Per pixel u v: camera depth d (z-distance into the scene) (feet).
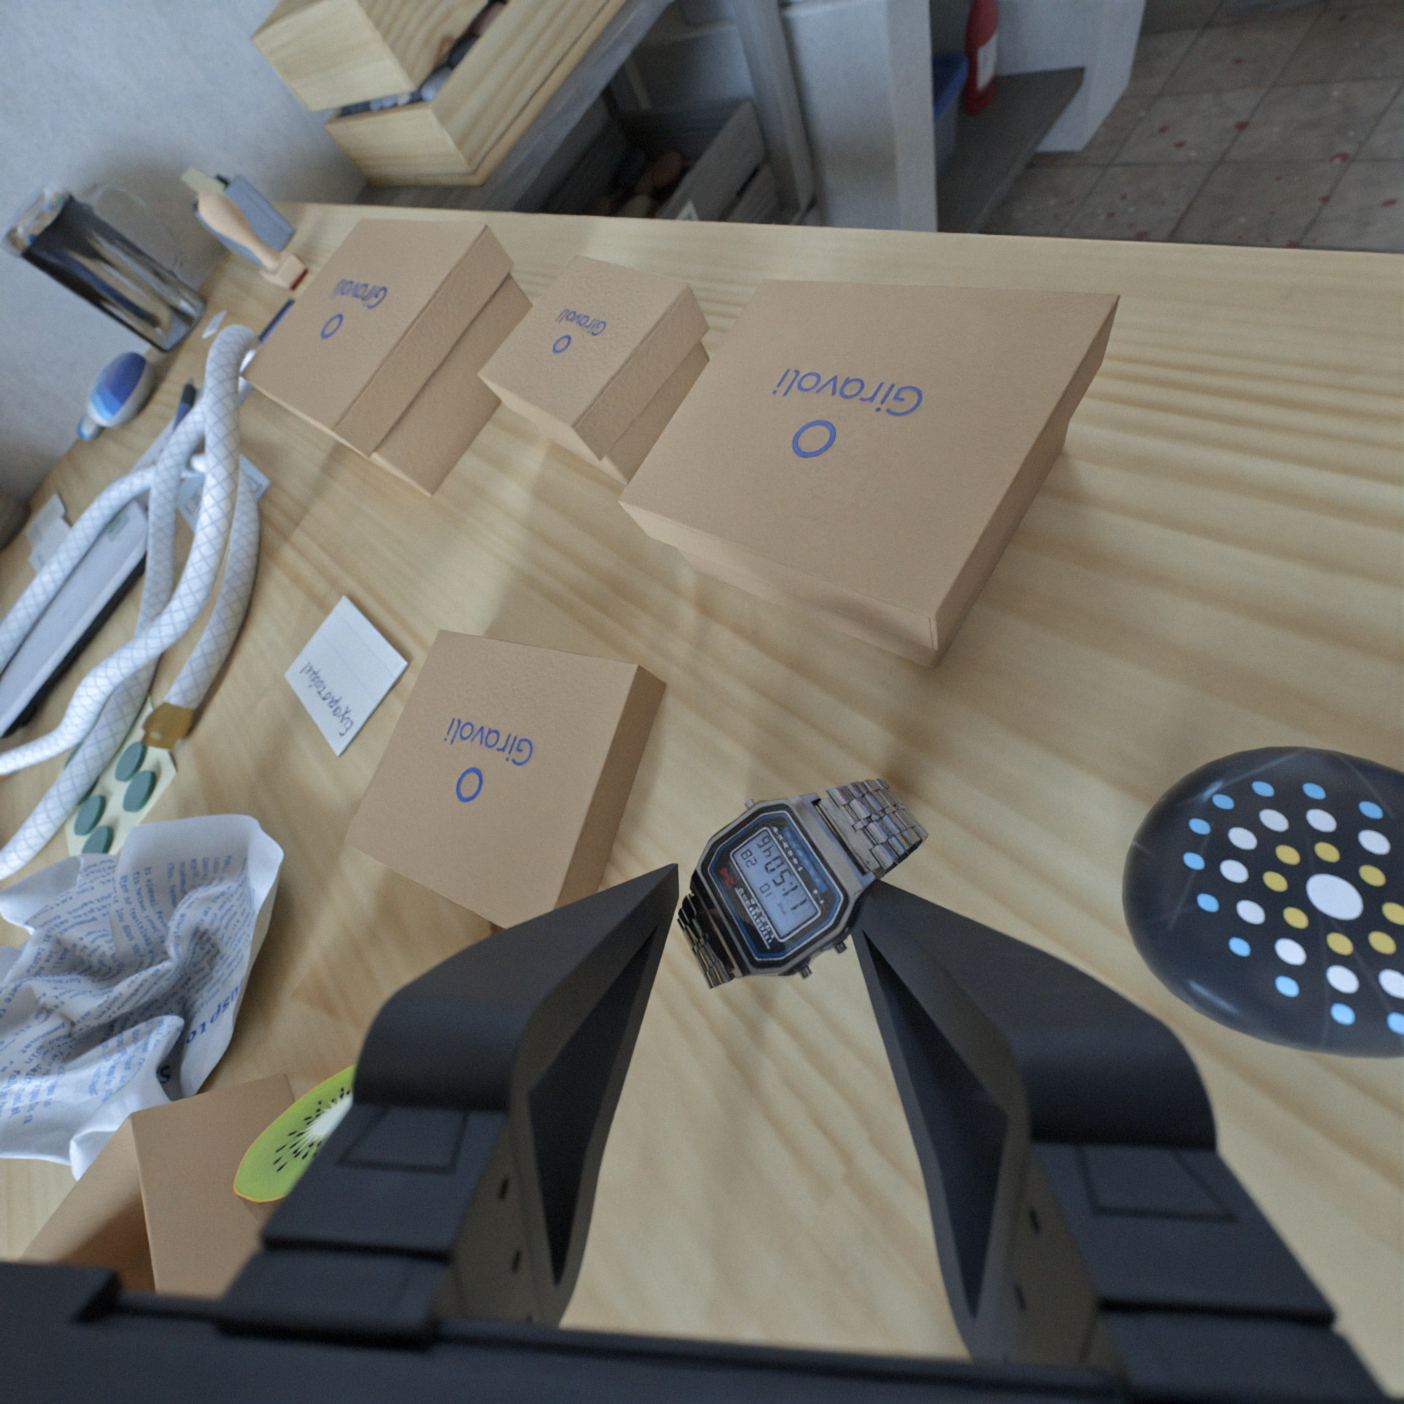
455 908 0.662
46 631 1.407
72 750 1.208
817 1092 0.451
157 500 1.366
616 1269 0.465
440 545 0.935
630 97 3.001
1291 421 0.479
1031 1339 0.186
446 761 0.659
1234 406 0.502
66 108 1.882
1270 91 3.543
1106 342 0.449
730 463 0.518
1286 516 0.456
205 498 1.022
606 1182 0.491
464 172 1.911
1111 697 0.462
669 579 0.703
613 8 1.956
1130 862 0.384
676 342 0.705
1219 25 3.884
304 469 1.256
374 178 2.353
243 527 1.186
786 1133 0.450
